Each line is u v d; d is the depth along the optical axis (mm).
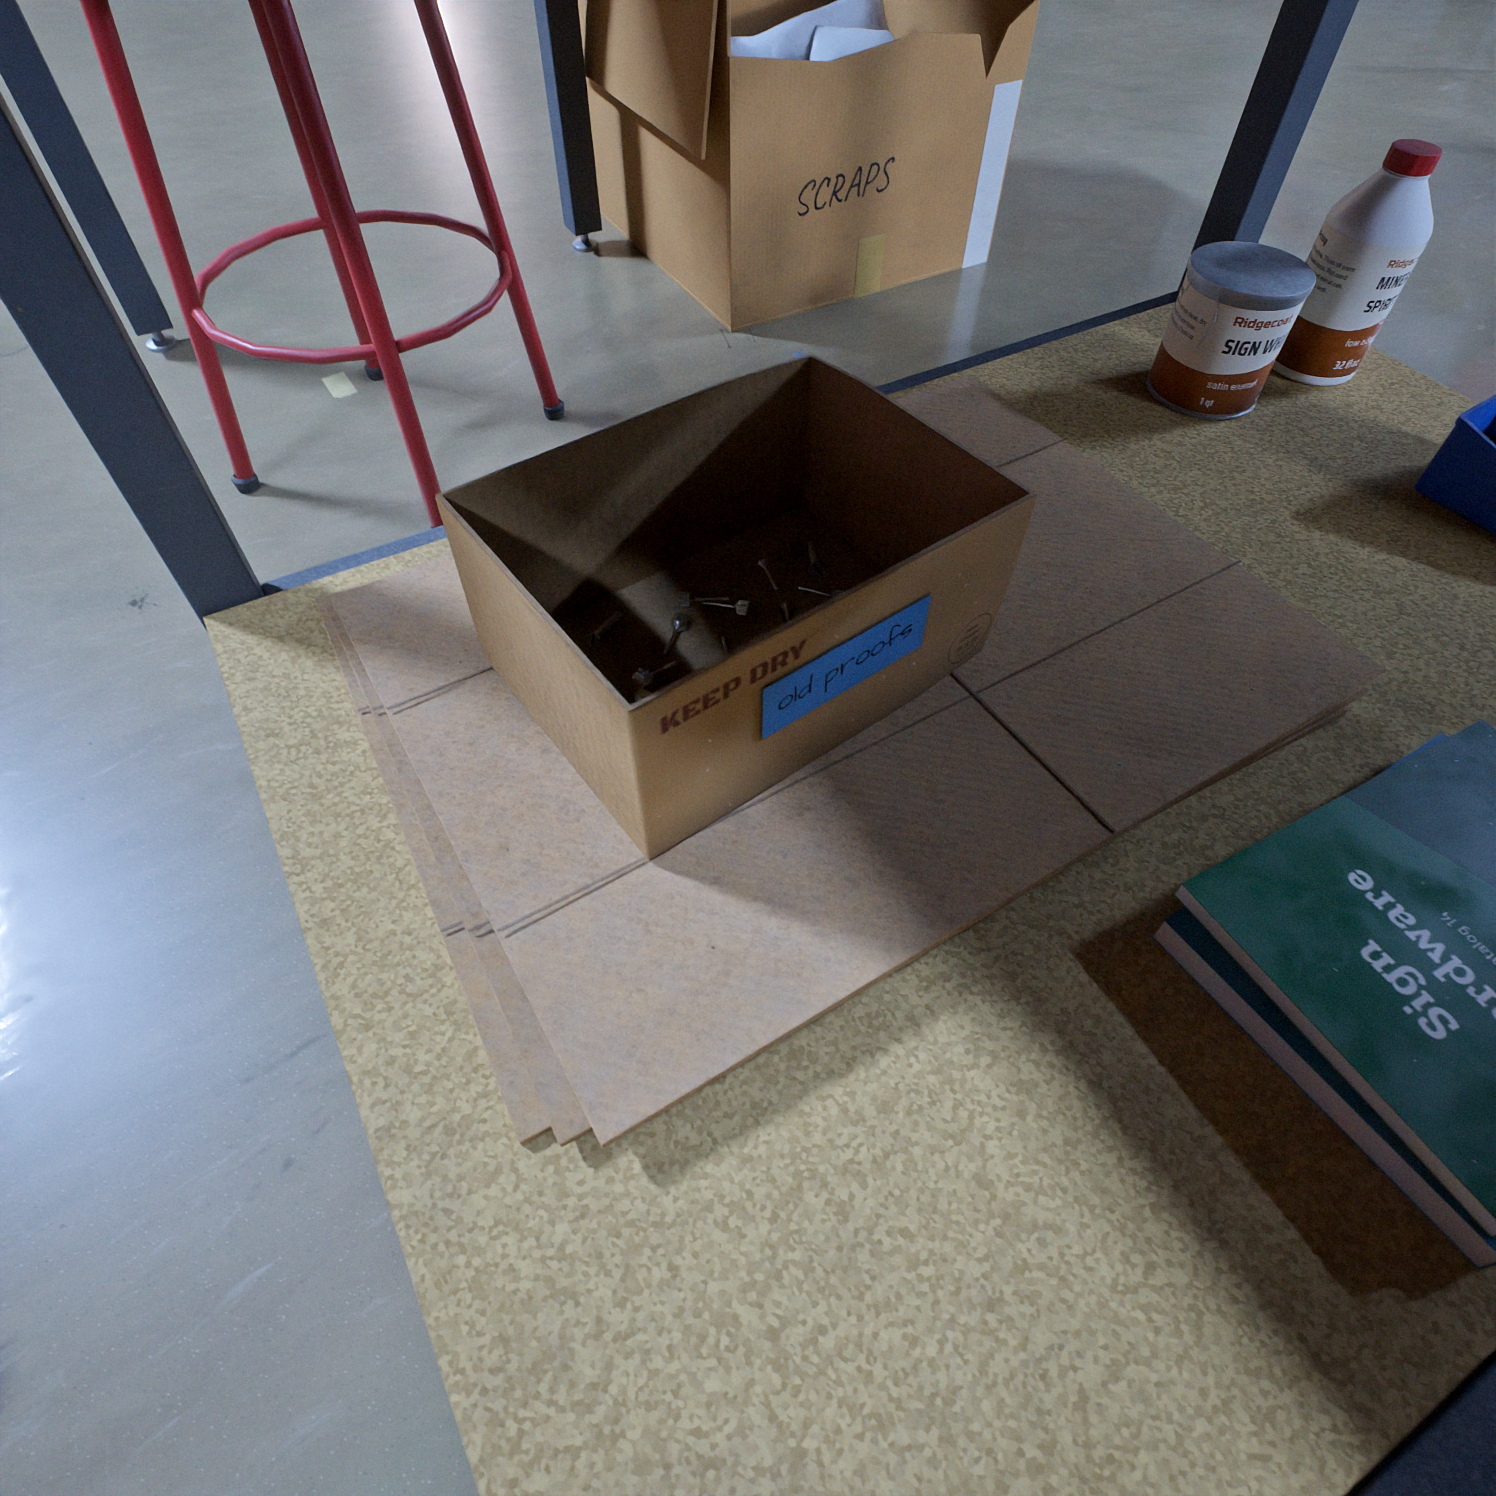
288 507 1150
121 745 916
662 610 705
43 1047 729
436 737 635
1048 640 698
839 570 736
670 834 566
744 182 1272
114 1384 595
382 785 643
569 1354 439
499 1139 499
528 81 2113
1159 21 2455
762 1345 442
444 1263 462
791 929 546
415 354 1376
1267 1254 469
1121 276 1556
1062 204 1732
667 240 1490
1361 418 939
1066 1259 467
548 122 1958
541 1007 517
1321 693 670
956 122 1373
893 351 1397
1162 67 2224
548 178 1778
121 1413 586
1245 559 802
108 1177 671
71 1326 615
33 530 1117
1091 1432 423
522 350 1387
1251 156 1016
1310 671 684
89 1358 604
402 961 562
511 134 1914
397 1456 574
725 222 1313
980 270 1564
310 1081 715
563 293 1497
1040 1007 549
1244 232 1070
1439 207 1743
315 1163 679
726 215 1303
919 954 541
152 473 654
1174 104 2069
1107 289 1527
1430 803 599
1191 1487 411
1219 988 545
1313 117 2028
